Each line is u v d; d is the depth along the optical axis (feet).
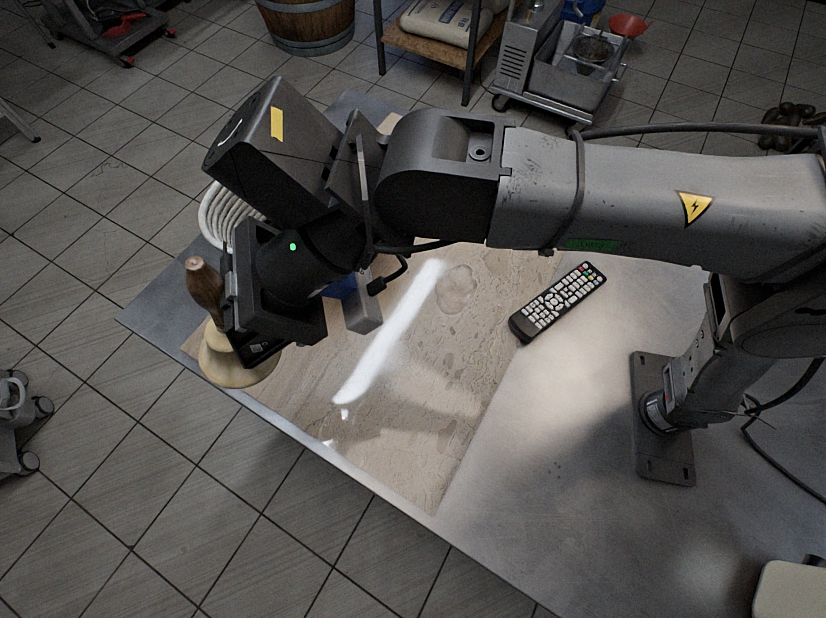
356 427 1.882
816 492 1.733
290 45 7.841
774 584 1.473
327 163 0.787
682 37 8.227
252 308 0.917
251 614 3.947
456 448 1.836
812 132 0.667
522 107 7.296
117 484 4.492
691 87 7.518
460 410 1.914
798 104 7.129
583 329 2.108
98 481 4.508
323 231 0.891
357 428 1.880
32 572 4.122
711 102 7.312
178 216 6.220
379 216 0.813
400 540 4.220
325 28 7.571
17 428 4.779
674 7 8.729
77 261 5.857
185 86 7.654
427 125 0.724
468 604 3.967
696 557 1.644
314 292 1.020
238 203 2.002
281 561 4.146
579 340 2.080
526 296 2.190
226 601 3.996
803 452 1.823
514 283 2.228
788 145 6.590
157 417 4.824
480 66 7.428
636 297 2.192
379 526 4.281
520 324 2.024
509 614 3.928
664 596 1.585
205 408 4.868
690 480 1.744
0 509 4.387
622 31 7.644
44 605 3.994
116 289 5.638
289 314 1.072
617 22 7.584
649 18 8.547
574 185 0.670
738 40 8.163
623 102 7.336
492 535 1.686
